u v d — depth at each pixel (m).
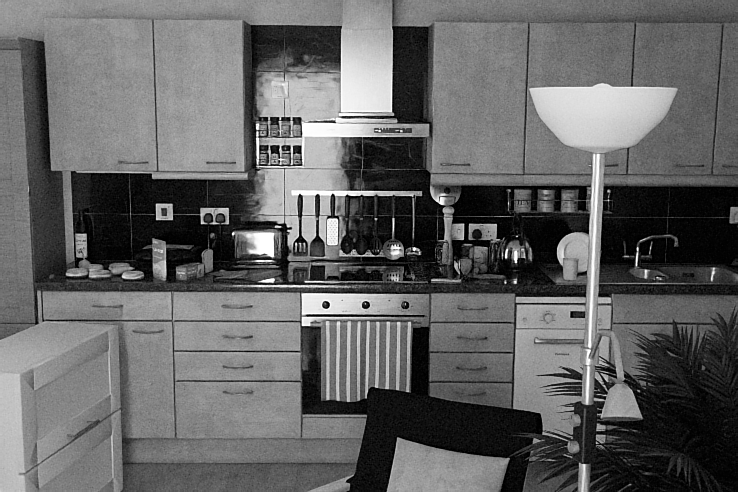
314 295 4.366
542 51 4.455
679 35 4.449
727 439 2.198
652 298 4.381
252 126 4.823
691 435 2.306
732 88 4.491
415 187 4.870
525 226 4.907
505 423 2.944
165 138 4.507
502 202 4.886
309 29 4.737
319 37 4.744
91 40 4.431
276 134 4.771
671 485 2.341
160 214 4.873
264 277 4.478
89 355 3.898
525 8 4.739
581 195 4.883
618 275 4.625
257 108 4.798
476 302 4.377
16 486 3.481
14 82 4.272
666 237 4.704
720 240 4.927
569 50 4.456
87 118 4.489
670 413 2.271
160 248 4.389
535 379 4.442
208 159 4.524
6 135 4.318
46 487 3.629
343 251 4.871
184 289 4.336
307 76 4.775
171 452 4.556
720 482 2.204
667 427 2.363
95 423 3.883
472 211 4.892
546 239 4.919
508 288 4.347
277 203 4.878
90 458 3.959
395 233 4.908
